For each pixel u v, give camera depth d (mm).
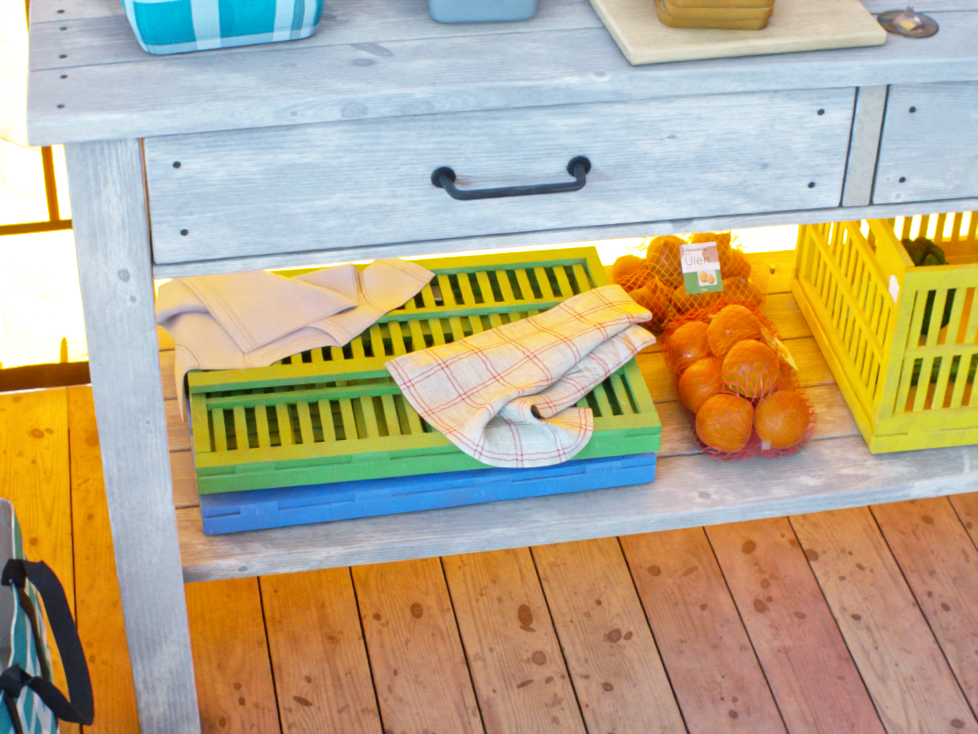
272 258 1778
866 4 1848
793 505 2213
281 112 1659
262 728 2198
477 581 2412
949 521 2528
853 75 1754
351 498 2134
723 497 2206
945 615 2381
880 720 2240
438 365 2208
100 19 1774
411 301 2323
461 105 1692
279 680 2261
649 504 2193
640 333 2267
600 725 2219
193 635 2317
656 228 1844
